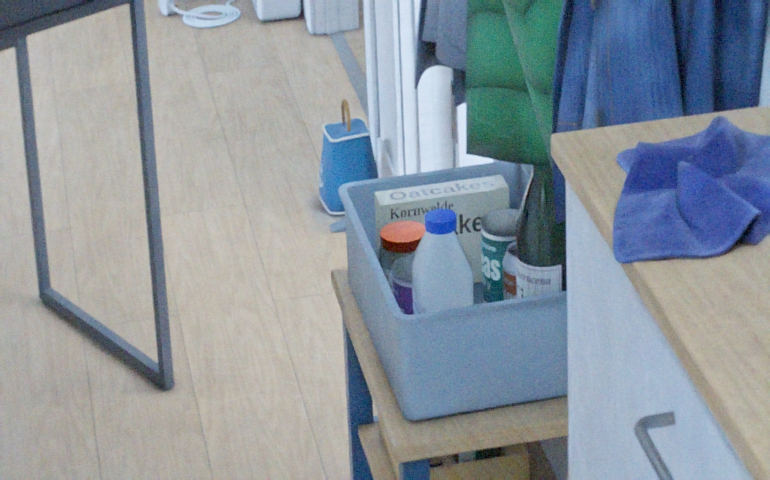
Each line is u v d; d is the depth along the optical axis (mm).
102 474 3649
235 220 4517
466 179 3111
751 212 1733
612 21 2095
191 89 5183
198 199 4620
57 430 3786
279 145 4854
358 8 5624
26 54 4059
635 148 1922
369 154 4485
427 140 4301
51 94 5207
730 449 1557
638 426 1680
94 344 4064
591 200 1844
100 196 4661
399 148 4315
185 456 3689
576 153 1926
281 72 5249
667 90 2101
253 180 4692
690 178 1768
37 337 4099
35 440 3759
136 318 4149
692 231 1766
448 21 2882
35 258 4205
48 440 3757
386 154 4515
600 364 1916
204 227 4495
